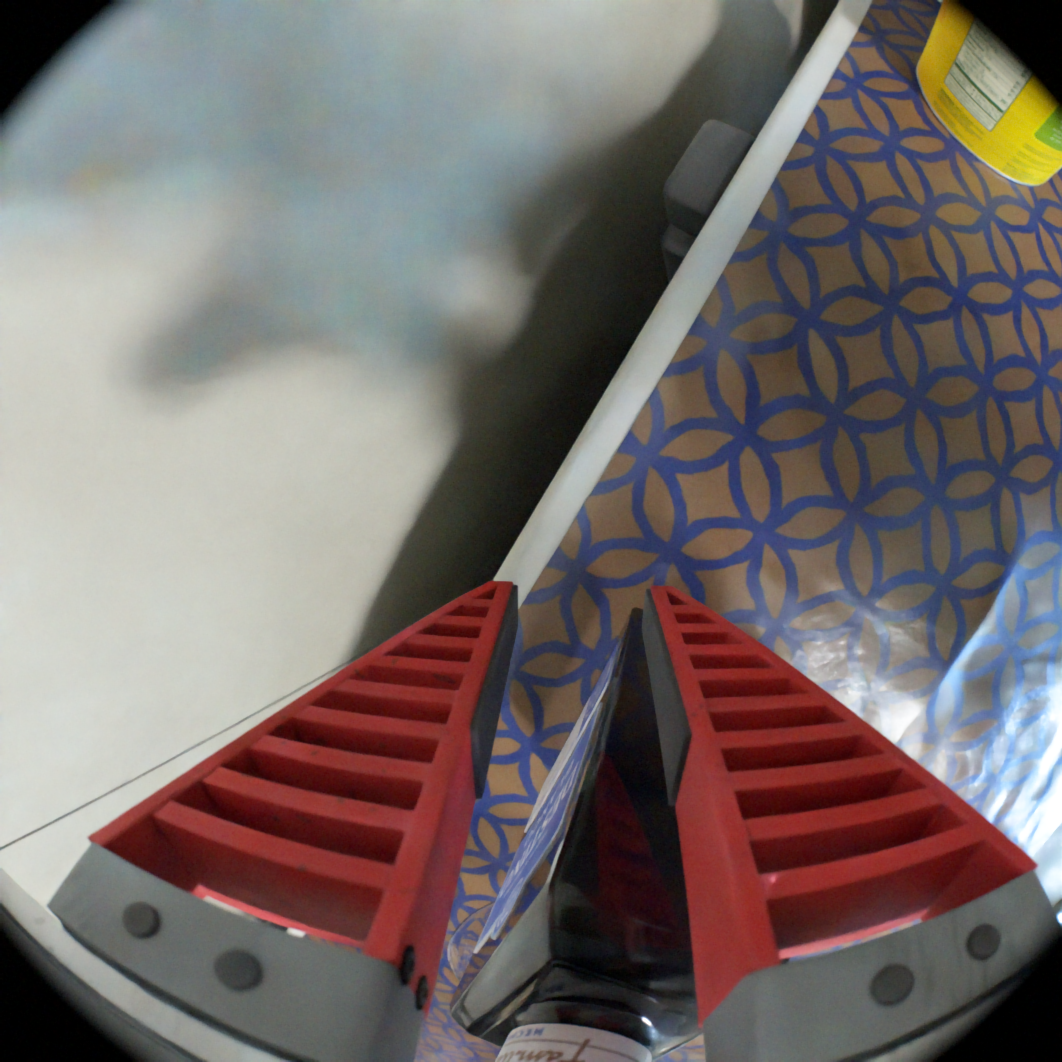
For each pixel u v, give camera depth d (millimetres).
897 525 148
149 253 92
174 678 191
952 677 144
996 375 128
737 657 83
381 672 79
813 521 157
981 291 125
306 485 216
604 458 176
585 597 183
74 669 130
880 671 154
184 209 92
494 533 544
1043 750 129
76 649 128
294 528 225
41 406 84
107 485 118
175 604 173
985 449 134
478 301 249
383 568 343
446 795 53
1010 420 129
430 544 397
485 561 579
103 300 87
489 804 206
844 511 154
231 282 122
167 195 85
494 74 144
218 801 50
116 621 144
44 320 74
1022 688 134
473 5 109
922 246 131
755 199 149
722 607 169
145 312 101
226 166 94
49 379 83
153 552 149
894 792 51
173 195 87
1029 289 117
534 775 198
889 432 146
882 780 51
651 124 269
